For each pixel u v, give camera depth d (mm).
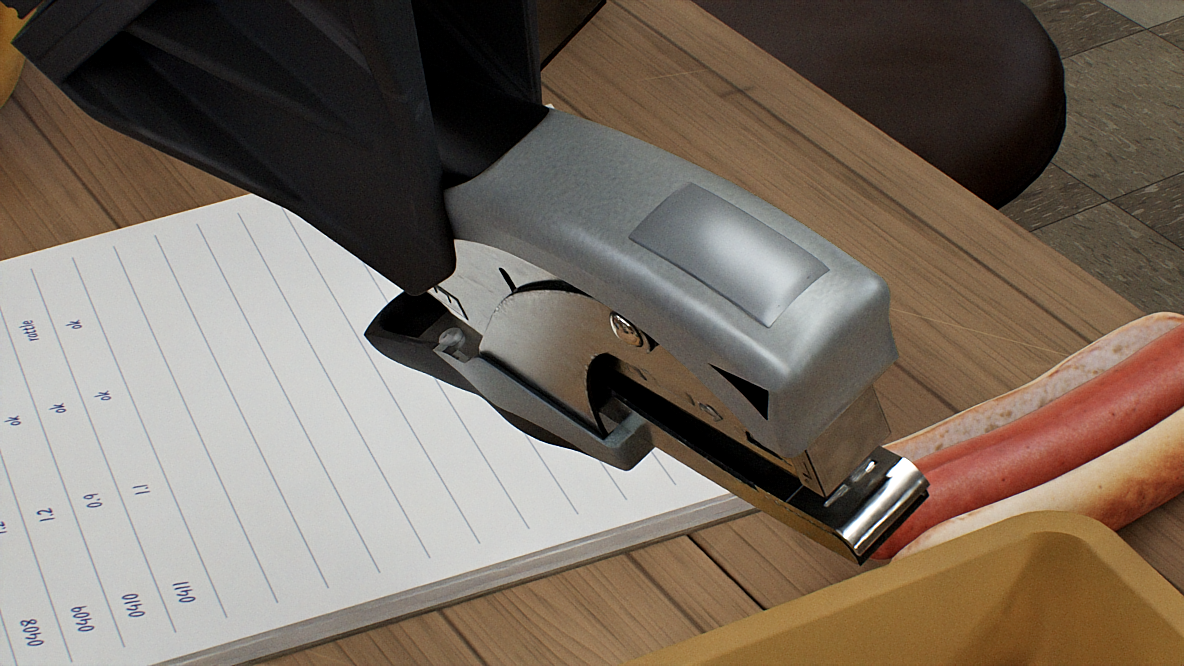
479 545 672
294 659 652
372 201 456
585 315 443
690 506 679
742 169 837
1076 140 2312
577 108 880
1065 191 2240
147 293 789
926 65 1395
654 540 679
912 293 768
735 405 416
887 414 718
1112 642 590
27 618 661
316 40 432
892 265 782
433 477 698
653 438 472
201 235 815
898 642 593
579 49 916
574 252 425
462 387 541
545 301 454
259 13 432
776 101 873
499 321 481
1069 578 600
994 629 604
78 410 739
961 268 777
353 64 434
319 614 653
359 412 727
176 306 782
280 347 758
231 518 690
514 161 442
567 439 496
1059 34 2483
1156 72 2405
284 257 800
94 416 736
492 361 501
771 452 437
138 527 690
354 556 672
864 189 820
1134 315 748
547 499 686
